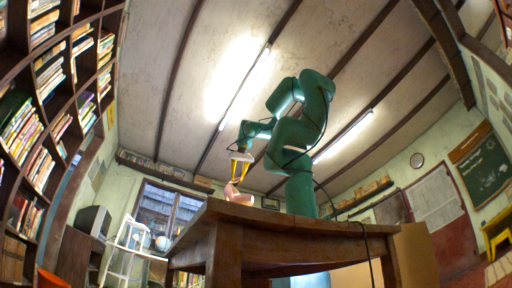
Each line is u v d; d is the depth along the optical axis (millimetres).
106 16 944
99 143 1993
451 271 1204
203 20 1540
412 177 2543
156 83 2021
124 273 1713
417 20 1334
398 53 1669
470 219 1311
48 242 909
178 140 2734
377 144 2693
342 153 2933
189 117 2412
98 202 2104
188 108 2305
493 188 1096
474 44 831
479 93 1273
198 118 2426
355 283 1052
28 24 229
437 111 2210
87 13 643
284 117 620
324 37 1653
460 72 1330
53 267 784
